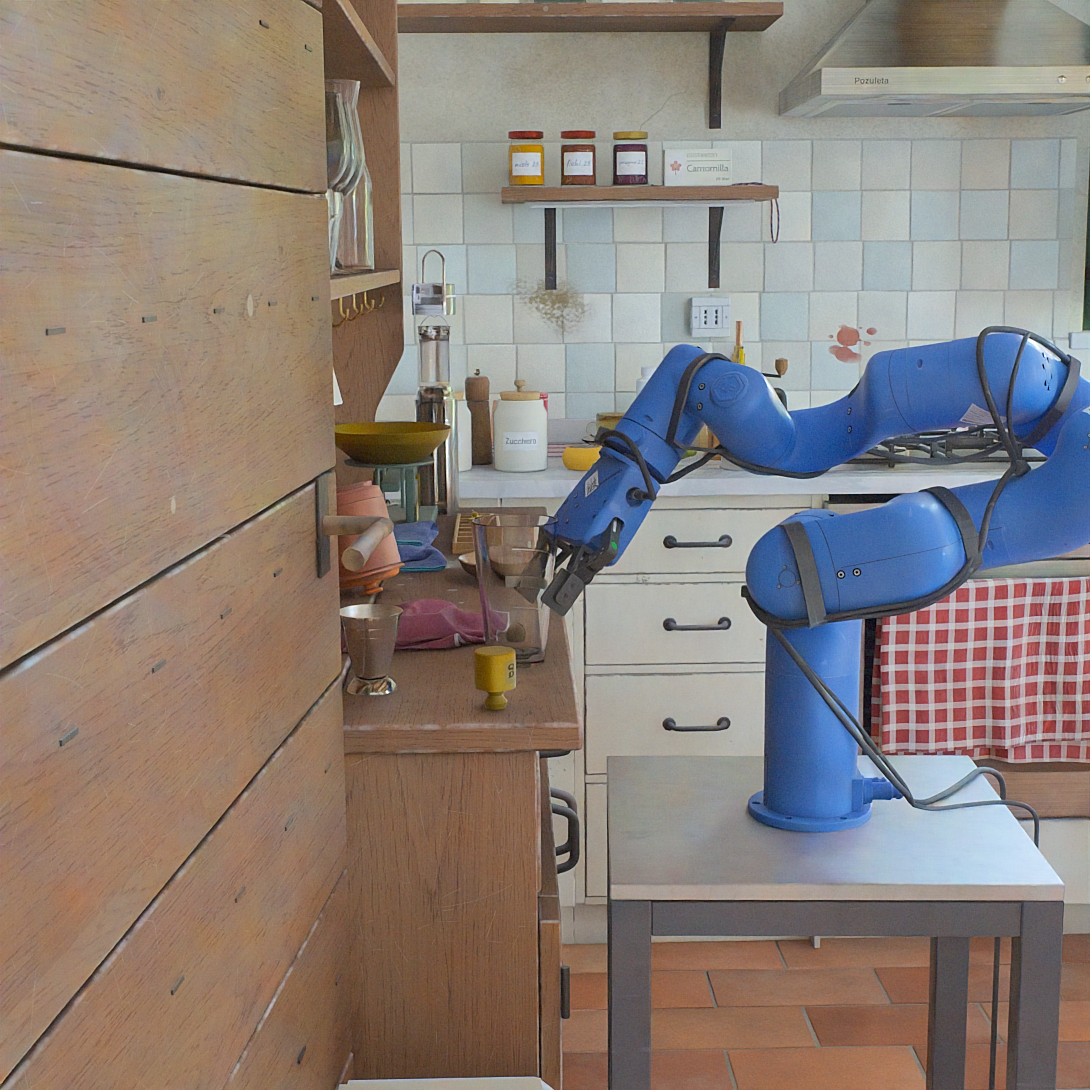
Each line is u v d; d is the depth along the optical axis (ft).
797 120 11.491
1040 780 10.200
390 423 8.080
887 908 5.121
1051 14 10.367
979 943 10.556
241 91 3.656
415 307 8.872
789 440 5.743
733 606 10.099
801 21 11.384
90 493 2.739
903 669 9.812
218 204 3.479
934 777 6.130
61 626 2.614
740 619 10.113
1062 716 9.902
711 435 10.684
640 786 6.054
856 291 11.676
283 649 4.067
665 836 5.534
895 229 11.605
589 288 11.617
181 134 3.223
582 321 11.654
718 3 10.579
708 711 10.202
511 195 10.806
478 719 5.030
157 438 3.085
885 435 5.477
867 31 10.201
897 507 5.159
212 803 3.460
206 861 3.418
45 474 2.545
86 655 2.726
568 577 5.591
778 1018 9.546
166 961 3.157
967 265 11.659
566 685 5.417
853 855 5.347
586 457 10.170
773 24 11.382
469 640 5.962
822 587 5.223
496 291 11.603
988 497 5.285
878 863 5.275
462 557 7.209
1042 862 5.272
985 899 5.102
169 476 3.158
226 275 3.543
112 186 2.836
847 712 5.530
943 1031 6.454
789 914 5.132
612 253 11.582
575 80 11.409
